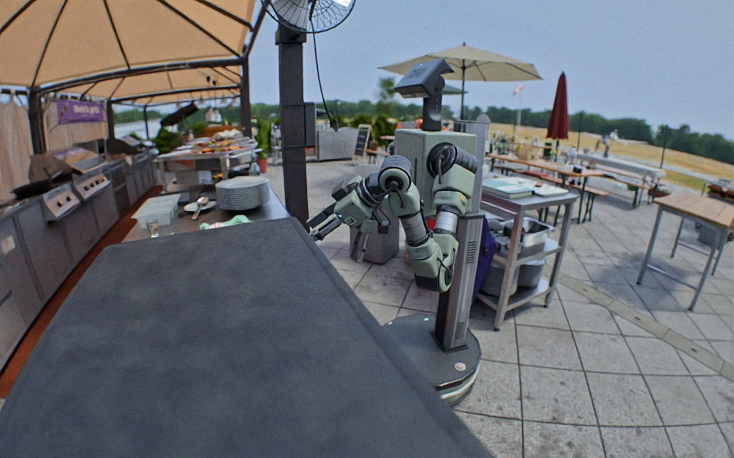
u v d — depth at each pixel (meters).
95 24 2.032
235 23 2.280
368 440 0.194
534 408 1.323
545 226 2.051
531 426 1.227
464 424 0.203
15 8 1.127
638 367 1.465
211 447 0.176
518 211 1.629
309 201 4.837
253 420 0.203
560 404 1.322
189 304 0.341
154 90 5.307
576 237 3.469
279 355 0.273
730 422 0.896
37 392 0.174
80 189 2.613
